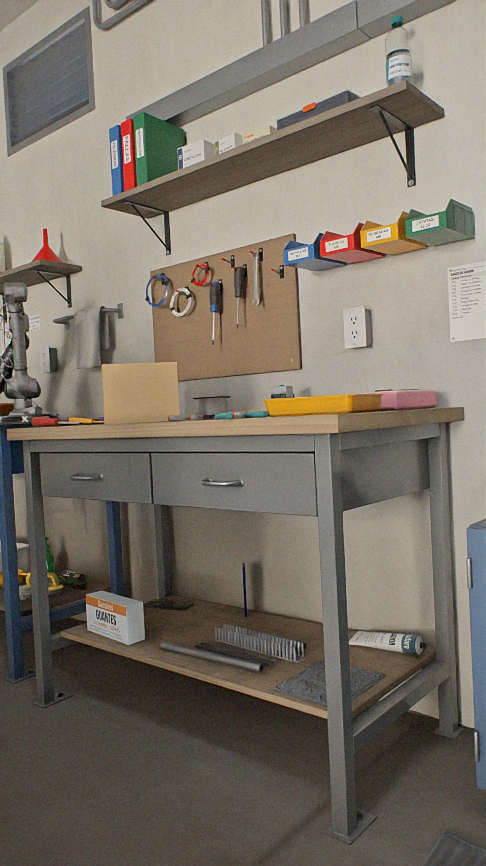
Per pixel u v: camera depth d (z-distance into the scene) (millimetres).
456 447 1755
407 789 1500
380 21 1768
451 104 1717
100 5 2600
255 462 1441
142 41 2456
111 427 1707
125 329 2601
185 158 2125
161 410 1788
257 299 2092
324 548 1333
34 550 2025
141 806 1486
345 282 1948
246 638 1887
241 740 1763
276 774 1589
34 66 2928
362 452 1474
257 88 2099
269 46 1984
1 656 2497
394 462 1588
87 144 2696
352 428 1304
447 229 1571
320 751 1686
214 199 2265
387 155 1841
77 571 2892
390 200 1842
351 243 1722
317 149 1898
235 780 1572
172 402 1794
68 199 2798
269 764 1636
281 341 2089
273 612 2189
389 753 1660
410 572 1860
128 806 1488
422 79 1764
